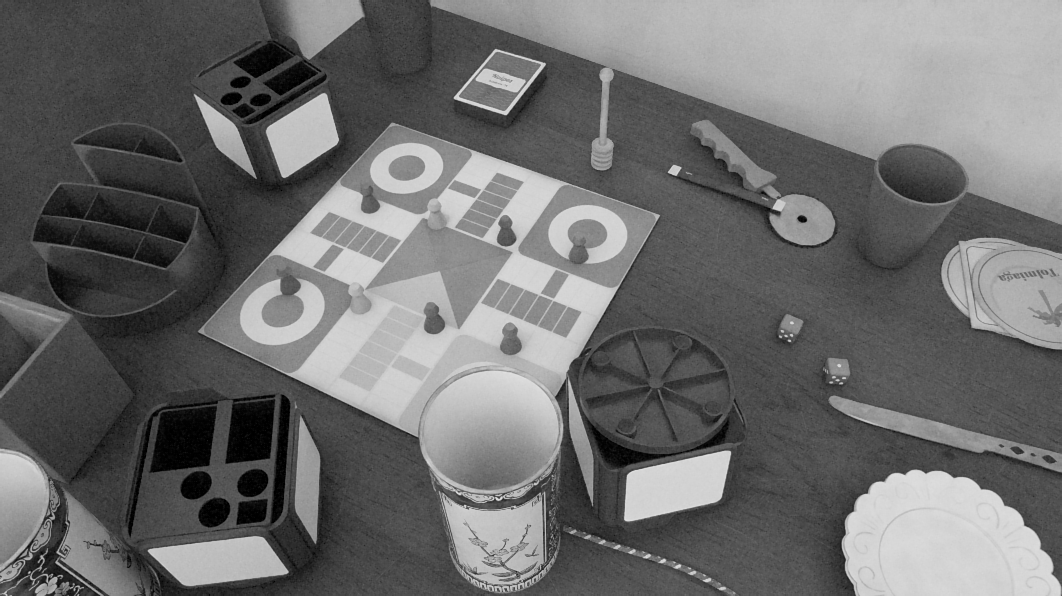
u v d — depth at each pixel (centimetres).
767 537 56.2
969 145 81.6
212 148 81.9
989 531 54.1
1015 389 62.8
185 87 112.5
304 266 71.7
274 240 74.1
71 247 65.9
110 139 69.0
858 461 59.5
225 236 74.5
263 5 128.3
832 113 87.4
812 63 84.6
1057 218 82.0
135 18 101.6
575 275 70.4
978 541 54.0
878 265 70.4
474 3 104.1
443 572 55.2
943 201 67.0
